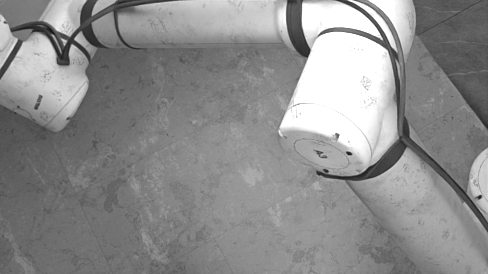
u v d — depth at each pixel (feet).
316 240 6.090
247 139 6.480
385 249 6.059
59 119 4.532
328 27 3.711
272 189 6.281
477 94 9.457
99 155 6.412
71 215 6.179
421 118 6.570
